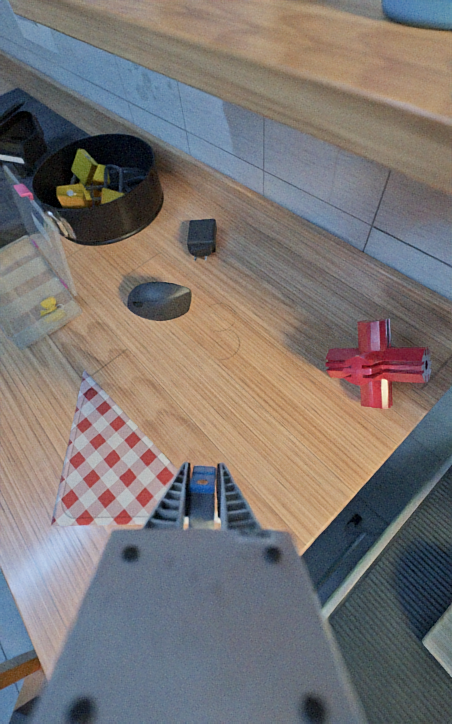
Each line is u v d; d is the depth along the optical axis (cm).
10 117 77.3
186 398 46.3
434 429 61.9
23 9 31.1
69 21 26.6
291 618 10.0
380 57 14.8
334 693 8.1
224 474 23.0
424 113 12.5
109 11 22.4
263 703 7.9
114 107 76.6
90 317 55.5
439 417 58.7
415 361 35.9
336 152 41.8
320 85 14.8
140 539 13.2
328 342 48.1
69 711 7.4
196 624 9.7
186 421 44.6
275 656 8.9
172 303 50.1
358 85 13.8
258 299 53.3
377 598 44.4
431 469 71.4
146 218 64.1
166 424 44.7
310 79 15.0
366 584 45.2
